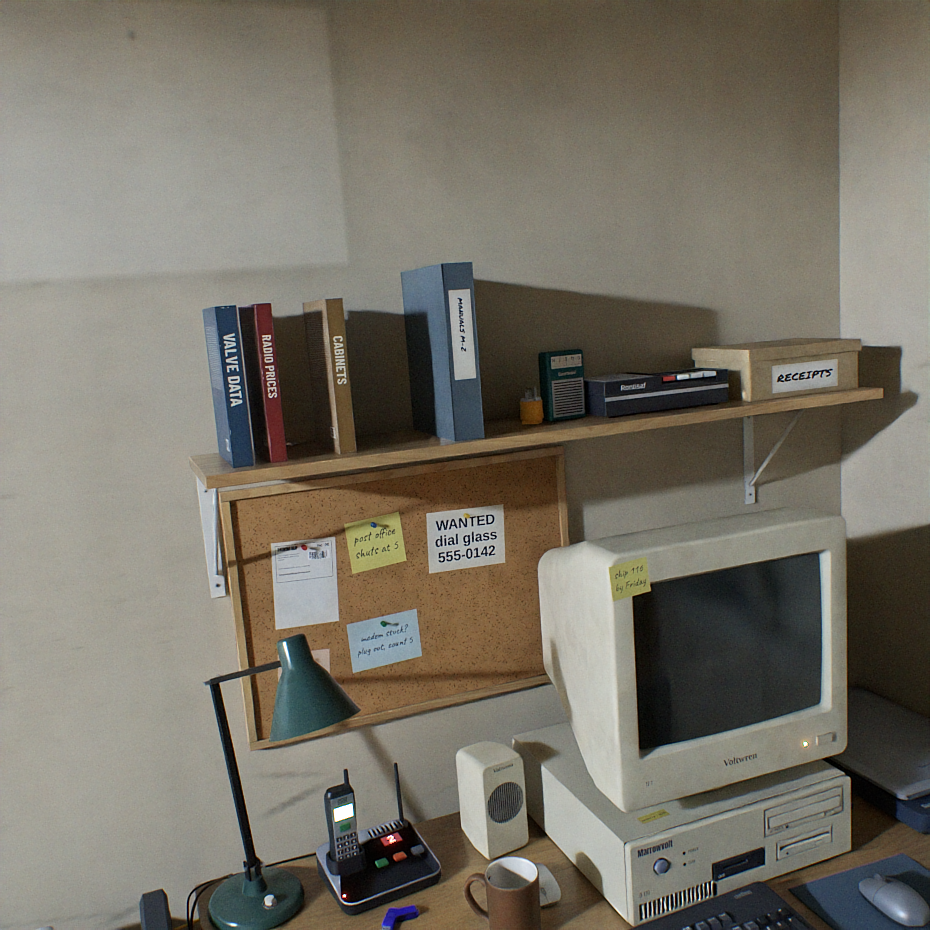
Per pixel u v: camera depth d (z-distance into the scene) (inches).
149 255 56.36
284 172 58.63
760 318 73.38
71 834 59.12
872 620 77.28
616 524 70.98
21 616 56.36
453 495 65.25
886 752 66.24
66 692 57.89
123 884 60.74
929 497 70.25
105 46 54.03
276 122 58.06
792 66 71.43
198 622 60.32
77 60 53.60
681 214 69.54
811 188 73.55
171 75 55.52
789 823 56.20
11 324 54.11
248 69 57.06
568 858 60.37
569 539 69.64
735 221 71.36
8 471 55.06
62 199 54.24
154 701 59.94
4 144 52.80
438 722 67.61
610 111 66.32
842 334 76.29
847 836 58.17
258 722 62.21
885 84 69.13
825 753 56.15
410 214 61.96
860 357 74.81
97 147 54.56
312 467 52.29
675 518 72.89
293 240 59.38
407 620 65.15
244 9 56.53
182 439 58.47
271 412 52.62
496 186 63.91
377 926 55.09
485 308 64.78
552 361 61.11
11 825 57.72
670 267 69.78
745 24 69.44
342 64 59.07
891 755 65.77
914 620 73.13
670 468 72.11
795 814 56.17
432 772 67.96
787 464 76.24
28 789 57.81
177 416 58.18
